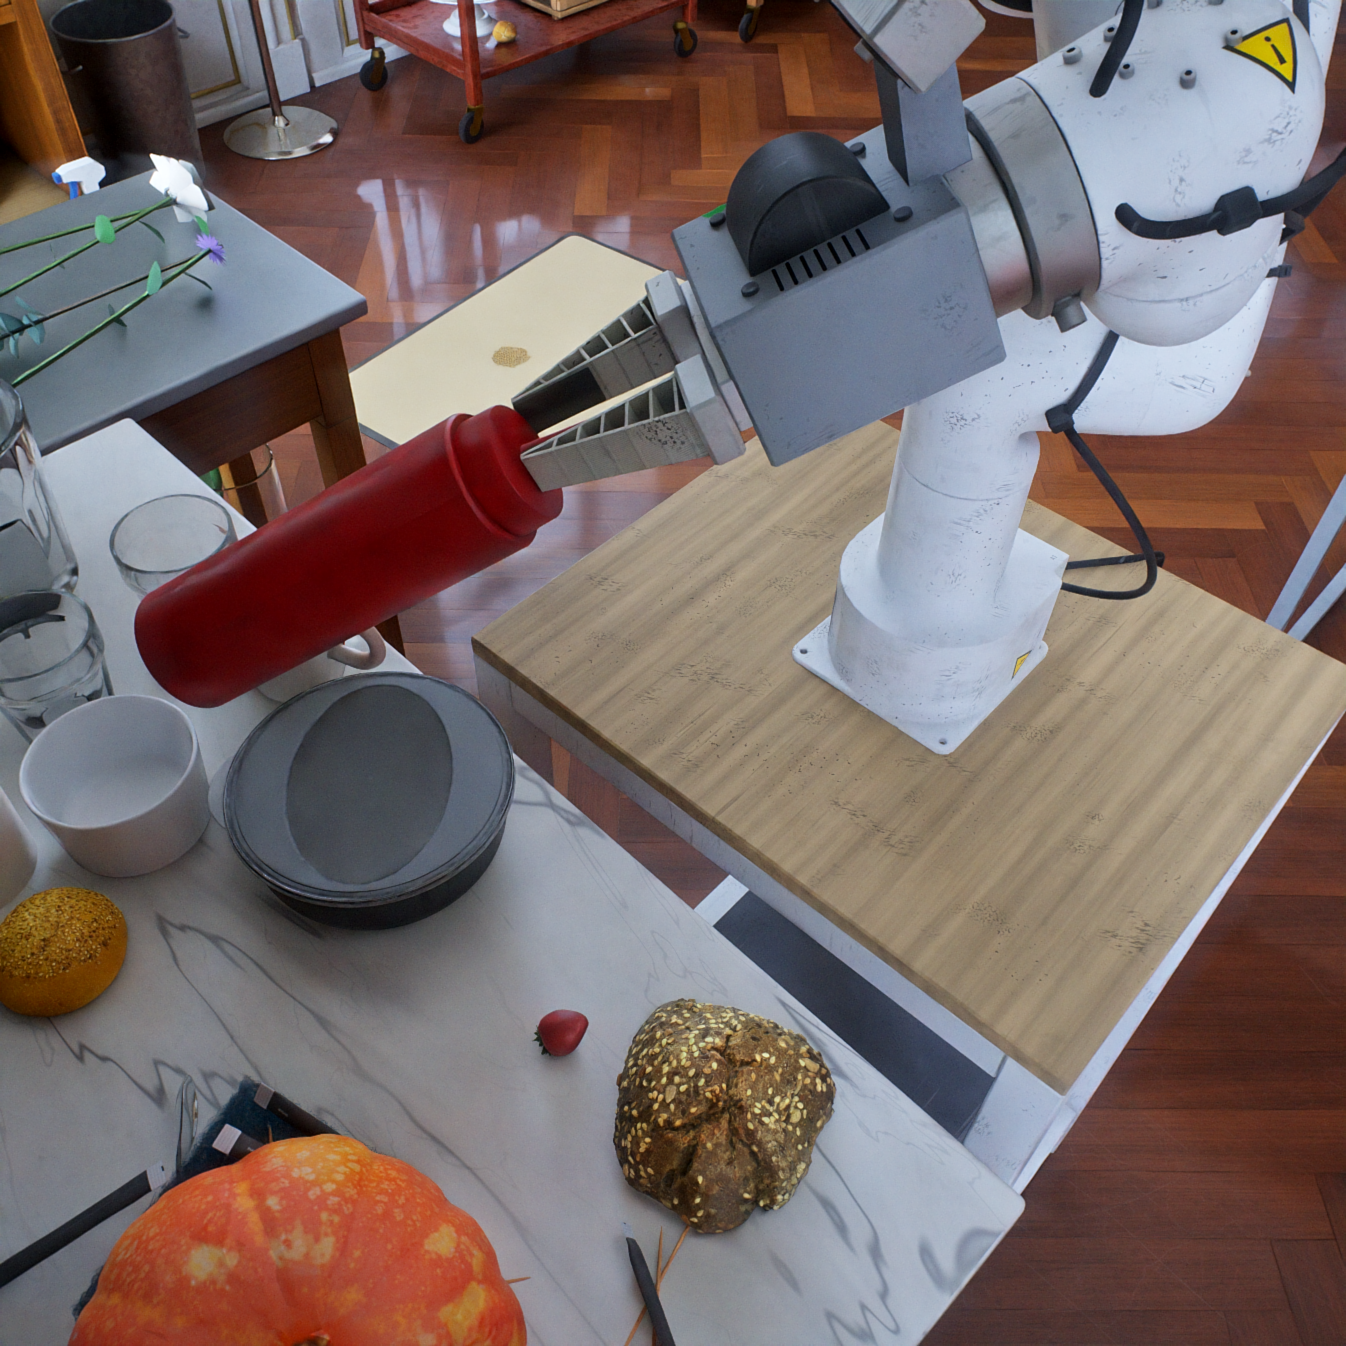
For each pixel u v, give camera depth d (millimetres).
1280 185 406
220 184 2919
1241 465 2306
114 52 2601
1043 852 758
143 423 1240
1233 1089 1514
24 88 2497
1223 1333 1335
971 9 341
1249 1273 1376
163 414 1251
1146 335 466
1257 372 2502
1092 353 640
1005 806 780
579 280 2666
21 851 740
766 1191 624
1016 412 661
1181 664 862
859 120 3200
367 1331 495
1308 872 1722
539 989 711
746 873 783
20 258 1357
